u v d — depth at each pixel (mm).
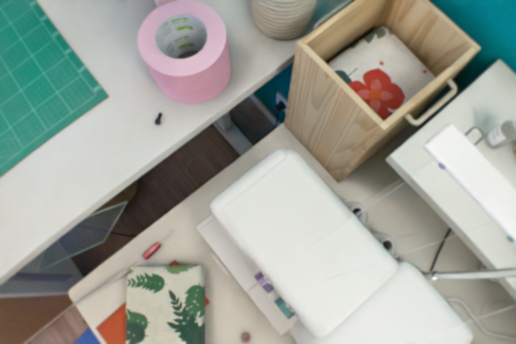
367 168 793
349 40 647
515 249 481
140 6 681
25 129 615
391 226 760
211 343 704
